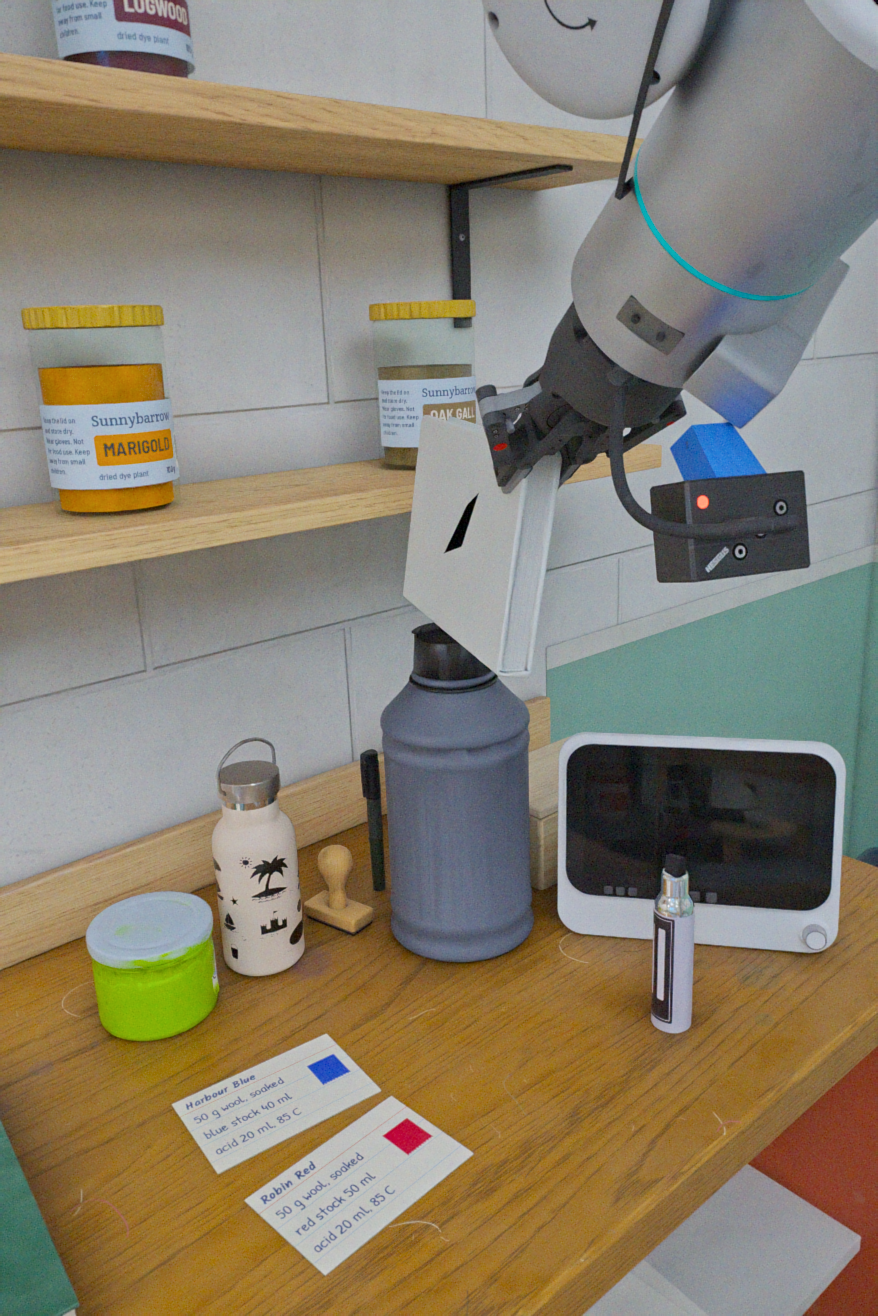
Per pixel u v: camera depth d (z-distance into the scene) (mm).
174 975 811
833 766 864
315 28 959
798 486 492
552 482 678
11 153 814
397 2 1010
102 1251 635
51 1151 714
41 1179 691
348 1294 600
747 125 386
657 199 437
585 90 421
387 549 1133
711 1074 761
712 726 1625
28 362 851
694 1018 822
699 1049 787
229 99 730
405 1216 650
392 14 1009
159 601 968
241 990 879
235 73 918
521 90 1130
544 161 959
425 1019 832
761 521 446
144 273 899
